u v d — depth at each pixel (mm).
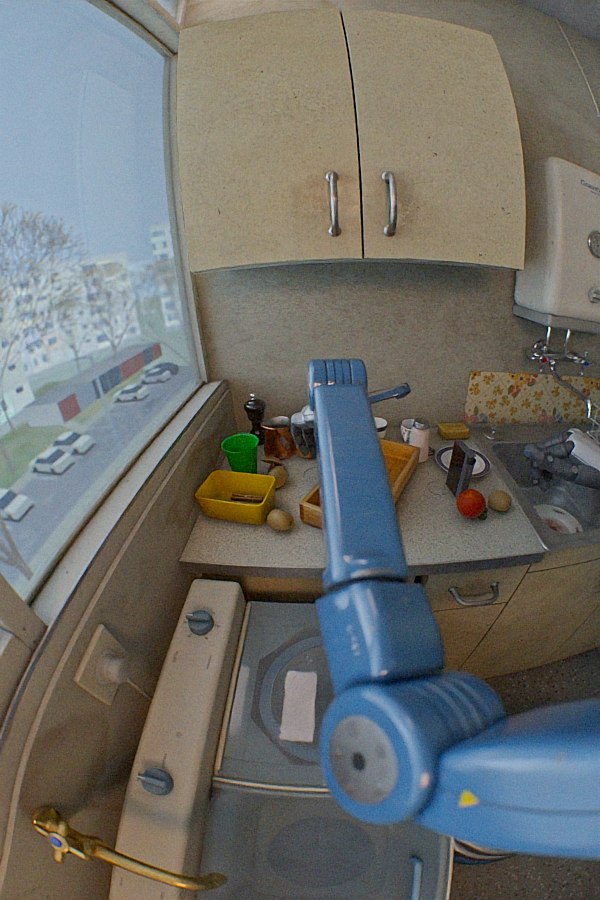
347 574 261
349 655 220
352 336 835
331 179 405
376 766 139
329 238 488
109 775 240
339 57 299
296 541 596
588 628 733
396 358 857
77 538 383
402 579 269
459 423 892
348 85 335
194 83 331
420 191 431
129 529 432
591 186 397
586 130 398
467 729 143
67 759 190
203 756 288
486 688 182
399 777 123
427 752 124
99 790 206
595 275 509
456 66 274
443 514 626
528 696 842
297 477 772
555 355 716
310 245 496
